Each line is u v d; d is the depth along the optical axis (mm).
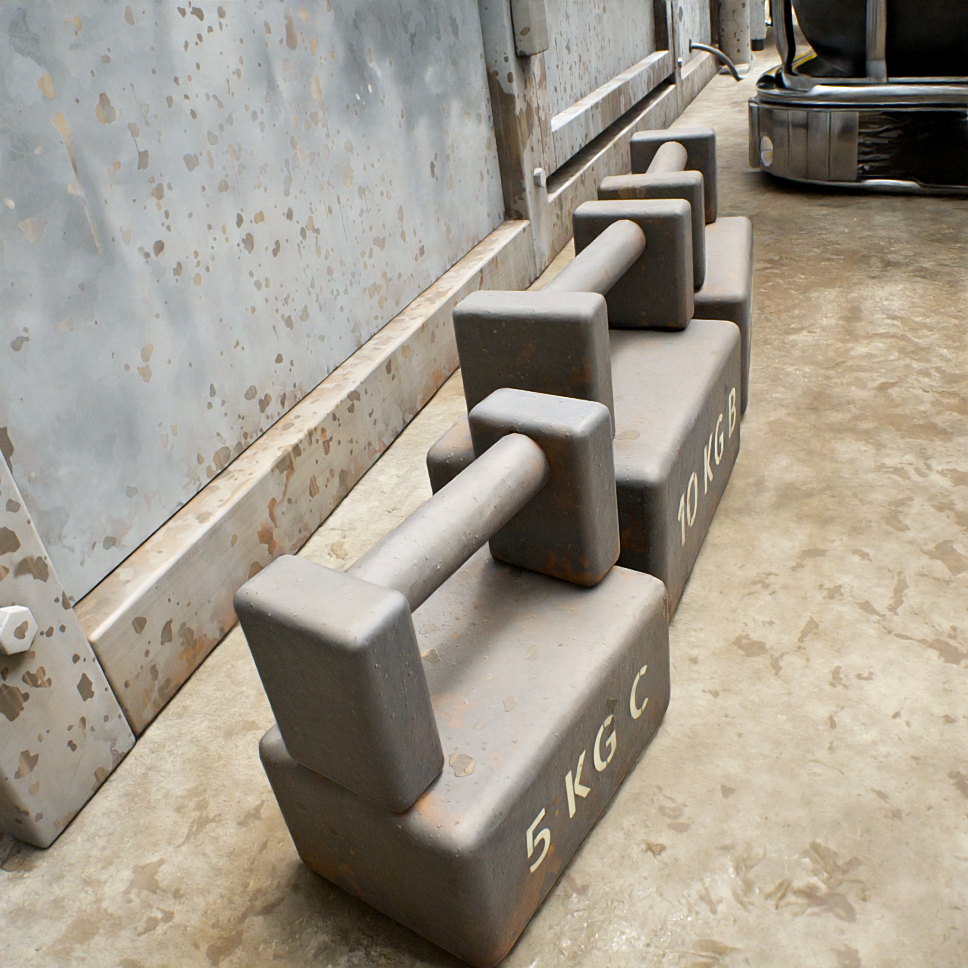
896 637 362
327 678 220
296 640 220
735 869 282
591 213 449
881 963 246
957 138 1129
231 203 446
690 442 382
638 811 309
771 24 2871
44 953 288
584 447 285
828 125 910
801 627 377
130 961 282
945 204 877
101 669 352
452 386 651
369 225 580
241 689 396
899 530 425
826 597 391
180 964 280
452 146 694
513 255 773
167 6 390
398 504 517
